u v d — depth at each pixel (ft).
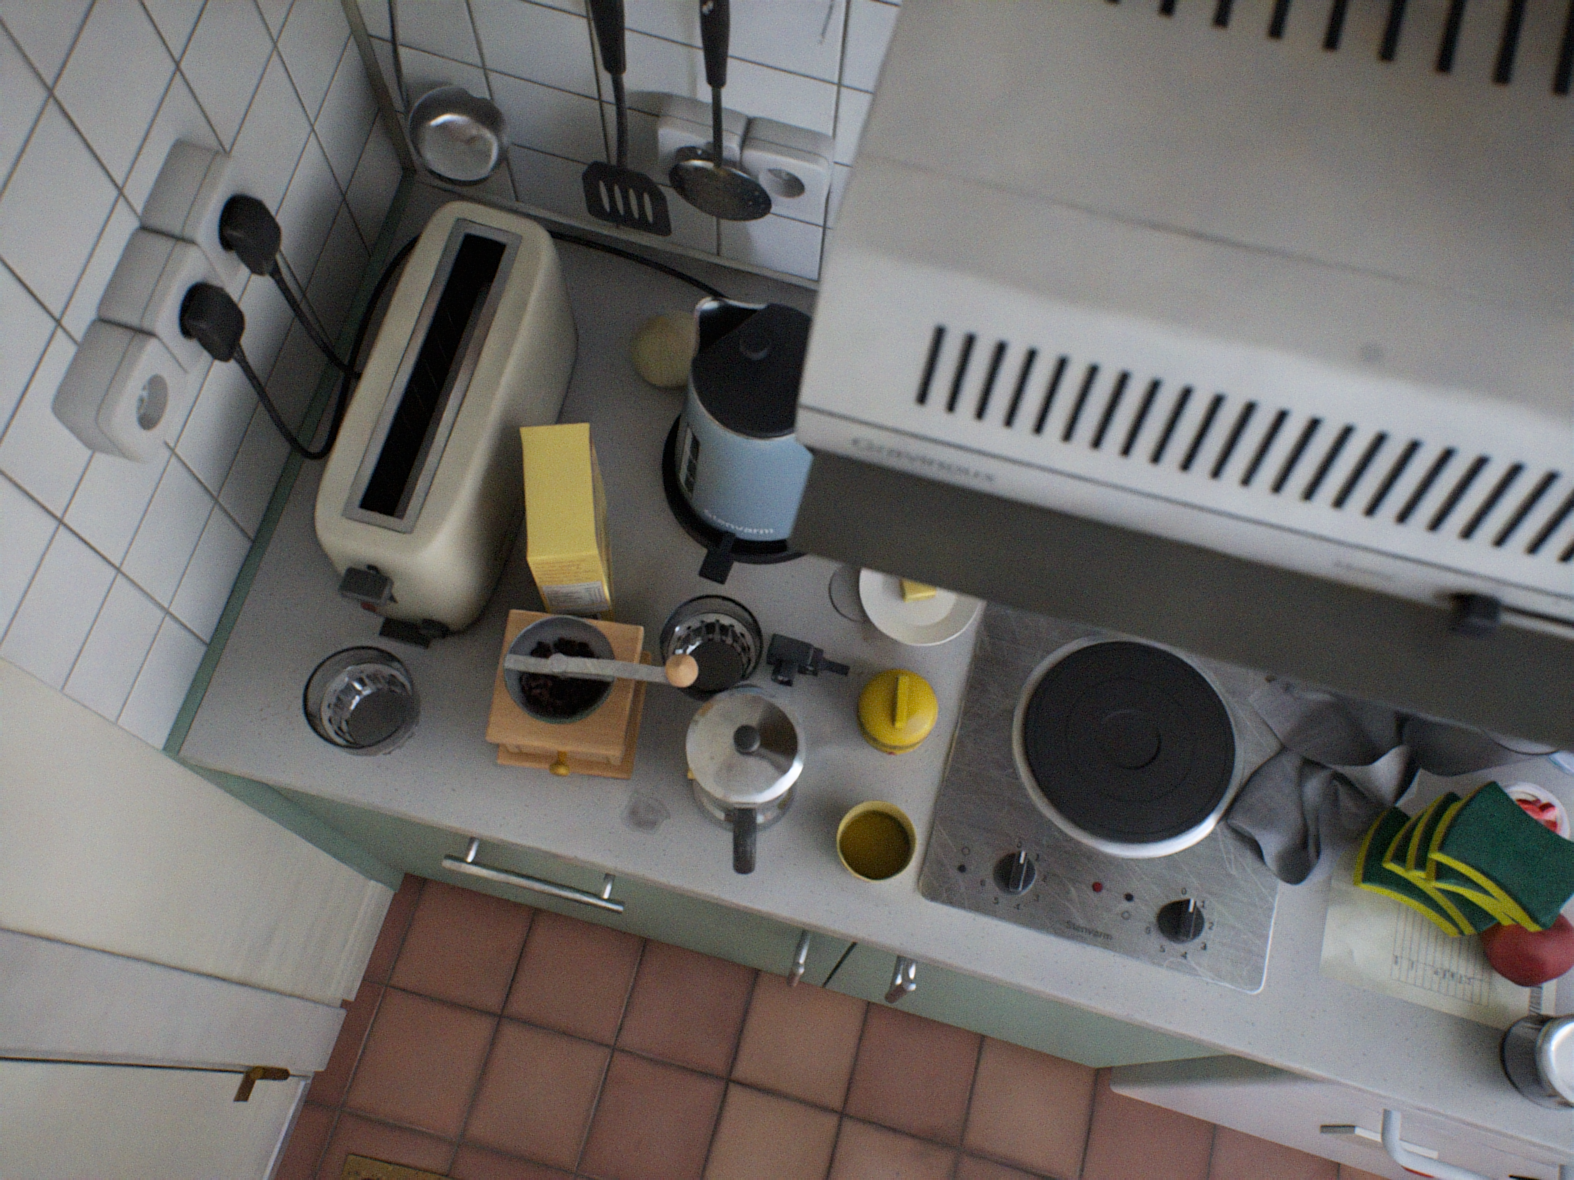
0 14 2.931
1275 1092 4.982
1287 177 2.052
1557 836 3.886
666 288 4.889
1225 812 4.387
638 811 4.358
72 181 3.254
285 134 4.113
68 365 3.402
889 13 3.694
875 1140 6.901
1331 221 2.033
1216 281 2.001
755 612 4.558
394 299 4.167
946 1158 6.890
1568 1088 3.971
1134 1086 6.423
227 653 4.464
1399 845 4.143
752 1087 6.951
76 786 4.011
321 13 4.154
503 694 4.136
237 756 4.371
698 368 4.009
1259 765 4.452
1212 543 2.285
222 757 4.369
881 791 4.400
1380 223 2.034
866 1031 7.042
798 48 3.894
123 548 3.839
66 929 4.194
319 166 4.358
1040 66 2.095
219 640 4.478
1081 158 2.053
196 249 3.524
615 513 4.642
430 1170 6.806
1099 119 2.072
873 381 2.147
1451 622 2.246
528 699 4.065
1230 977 4.262
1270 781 4.390
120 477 3.734
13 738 3.657
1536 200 2.050
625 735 4.121
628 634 4.201
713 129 4.038
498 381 4.100
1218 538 2.263
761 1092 6.946
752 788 3.874
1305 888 4.360
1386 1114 4.518
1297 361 1.973
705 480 4.303
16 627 3.484
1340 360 1.971
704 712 3.937
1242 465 2.109
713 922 5.523
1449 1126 4.473
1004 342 2.041
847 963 5.591
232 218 3.595
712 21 3.618
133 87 3.386
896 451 2.271
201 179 3.558
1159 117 2.076
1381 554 2.178
